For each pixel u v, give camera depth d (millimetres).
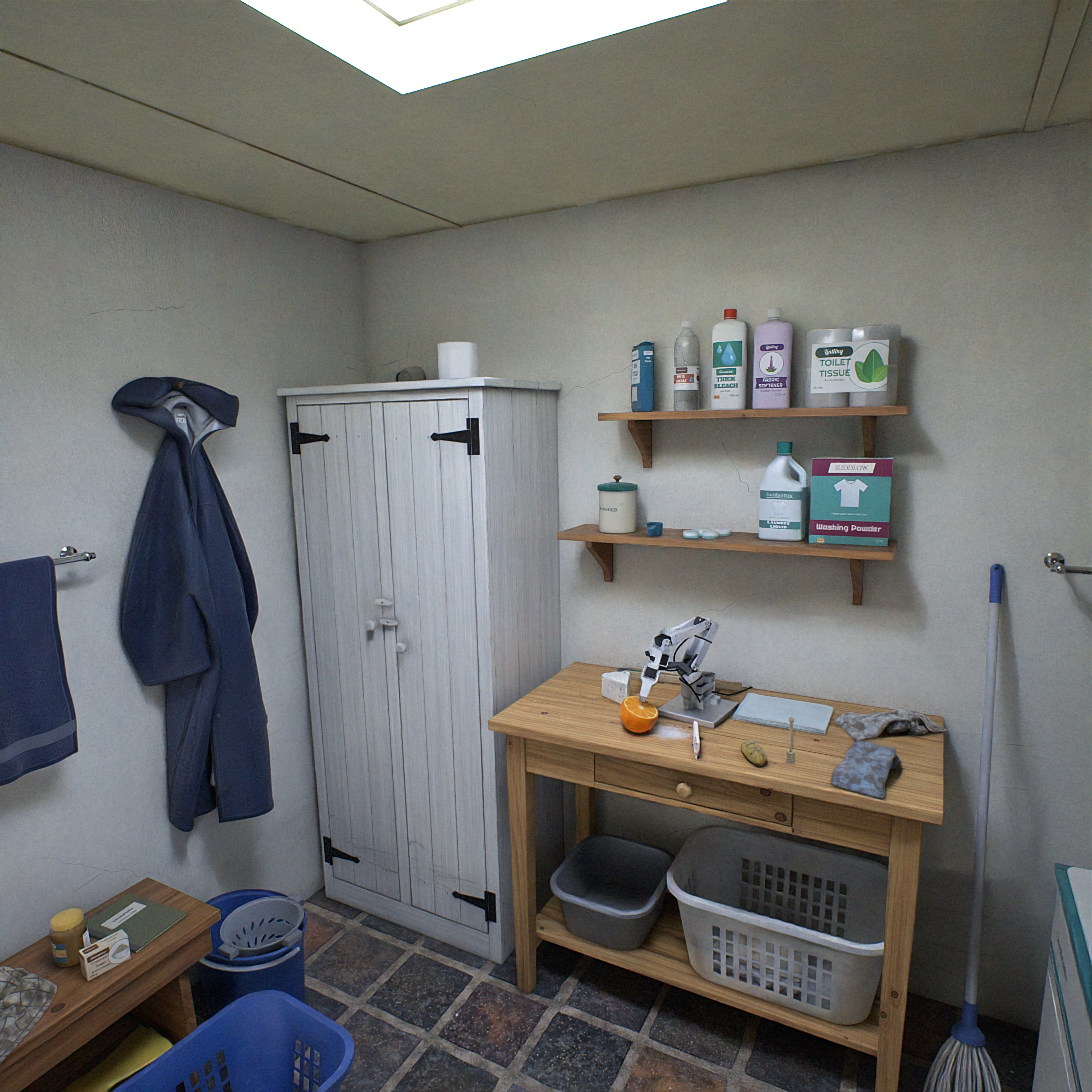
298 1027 1767
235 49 1244
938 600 1919
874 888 2003
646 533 2146
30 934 1780
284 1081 1796
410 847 2371
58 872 1831
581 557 2400
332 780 2495
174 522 1943
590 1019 2054
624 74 1368
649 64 1331
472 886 2270
